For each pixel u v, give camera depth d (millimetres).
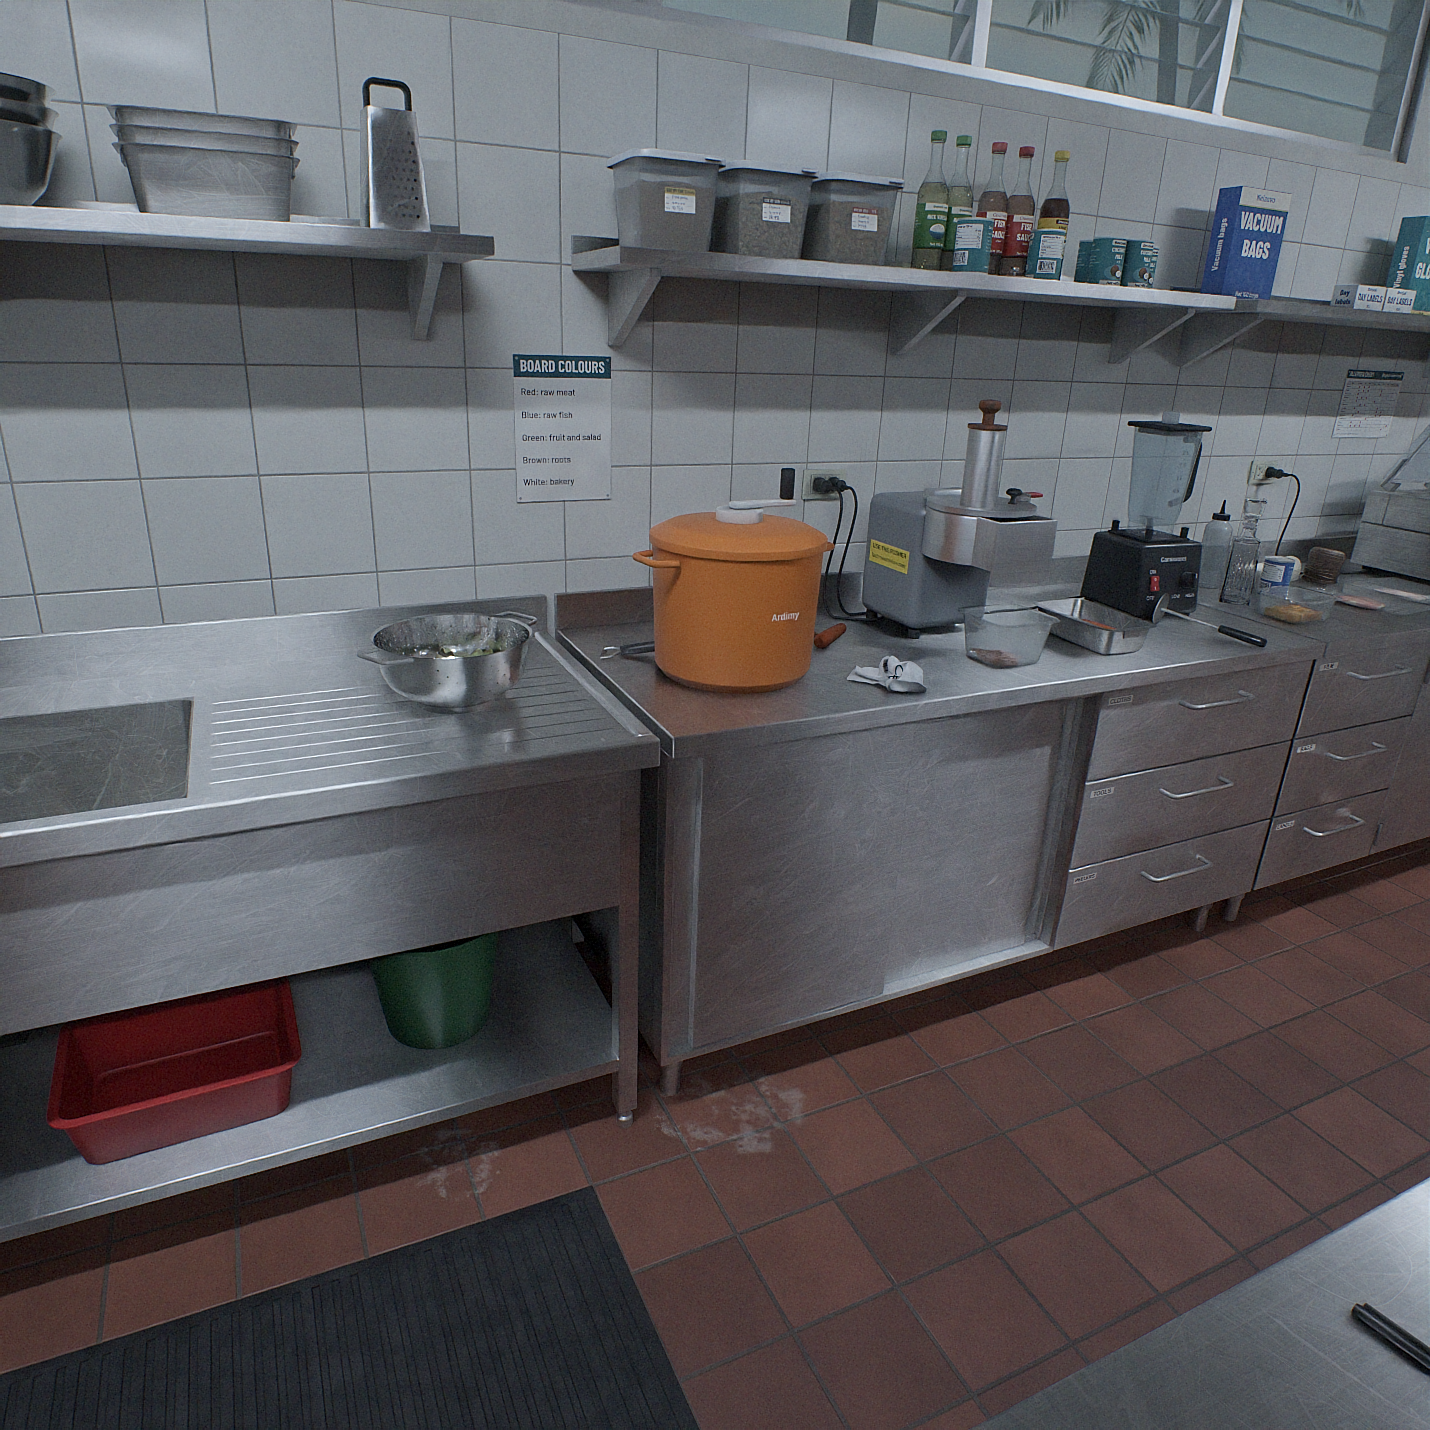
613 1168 1834
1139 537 2421
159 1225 1673
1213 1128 1978
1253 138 2559
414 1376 1445
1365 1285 696
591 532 2153
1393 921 2738
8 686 1752
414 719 1676
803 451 2307
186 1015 1802
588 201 1916
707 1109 1985
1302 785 2507
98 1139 1539
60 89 1520
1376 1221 749
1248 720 2311
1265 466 2998
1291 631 2397
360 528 1944
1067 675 2000
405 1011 1811
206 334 1720
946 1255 1681
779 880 1855
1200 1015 2320
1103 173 2398
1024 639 2236
